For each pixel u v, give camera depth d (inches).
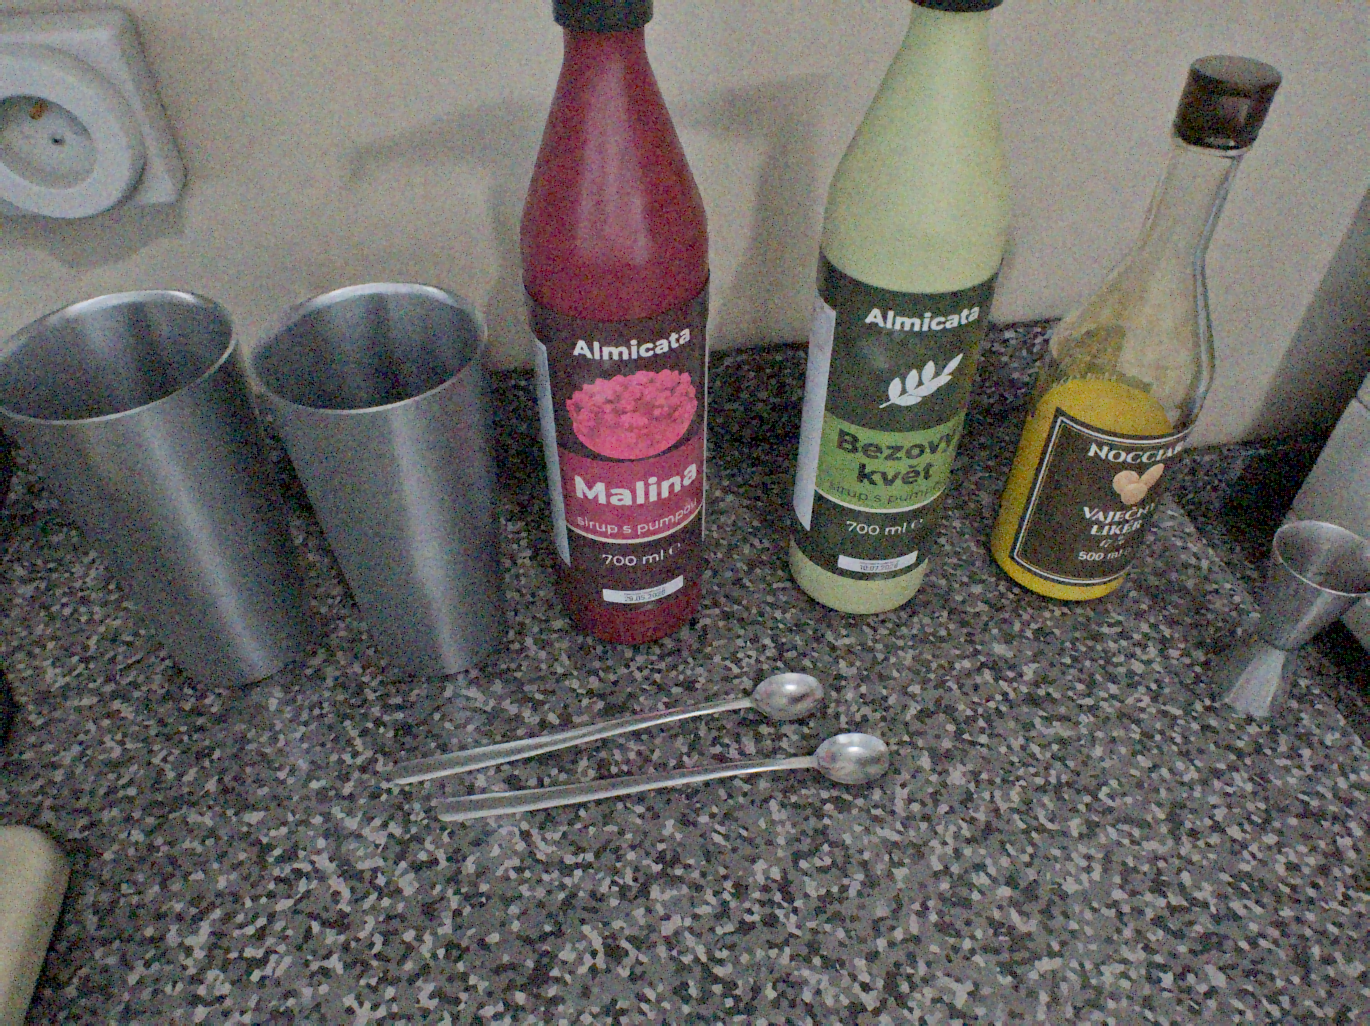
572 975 14.95
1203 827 16.70
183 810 16.93
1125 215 22.20
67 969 15.01
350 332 16.77
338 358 16.88
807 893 15.87
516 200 19.62
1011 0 18.56
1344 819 16.81
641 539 17.36
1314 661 25.19
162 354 16.99
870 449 17.01
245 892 15.88
